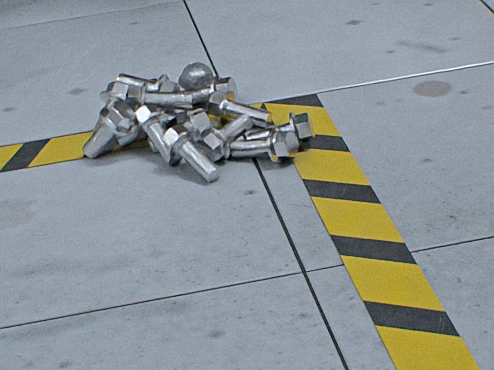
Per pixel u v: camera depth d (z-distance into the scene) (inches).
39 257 40.29
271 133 43.51
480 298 36.02
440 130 45.10
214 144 43.86
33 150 46.79
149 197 42.95
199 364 34.64
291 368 34.09
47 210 42.86
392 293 36.60
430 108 46.67
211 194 42.71
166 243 40.27
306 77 50.06
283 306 36.63
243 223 40.87
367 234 39.50
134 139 46.06
